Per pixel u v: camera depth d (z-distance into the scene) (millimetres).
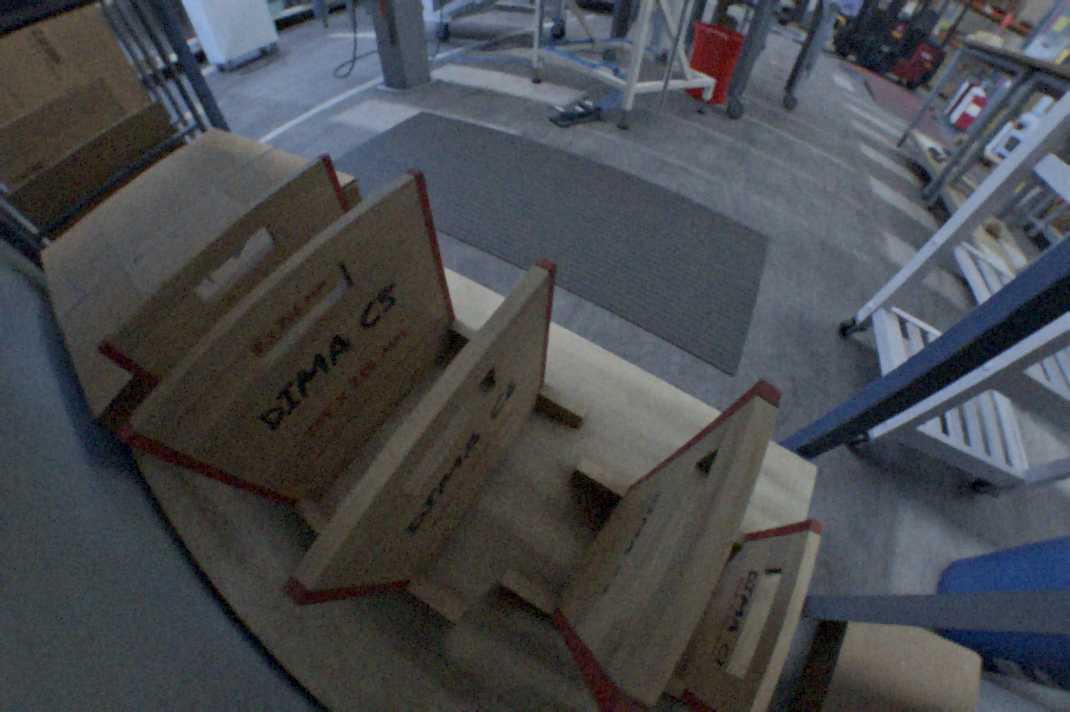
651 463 475
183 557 365
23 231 483
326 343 319
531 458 471
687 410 518
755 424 164
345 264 295
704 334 812
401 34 1282
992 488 559
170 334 284
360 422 430
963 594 198
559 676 333
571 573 398
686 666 321
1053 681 243
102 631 175
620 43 1641
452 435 277
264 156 637
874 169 1554
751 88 1983
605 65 1250
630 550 230
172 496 386
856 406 396
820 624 397
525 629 361
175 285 272
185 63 594
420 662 331
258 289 235
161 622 240
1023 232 1639
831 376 779
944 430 709
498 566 398
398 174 1091
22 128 456
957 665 294
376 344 391
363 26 2623
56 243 497
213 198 558
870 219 1219
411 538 284
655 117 1456
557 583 391
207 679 227
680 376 755
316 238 265
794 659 377
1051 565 300
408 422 218
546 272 289
